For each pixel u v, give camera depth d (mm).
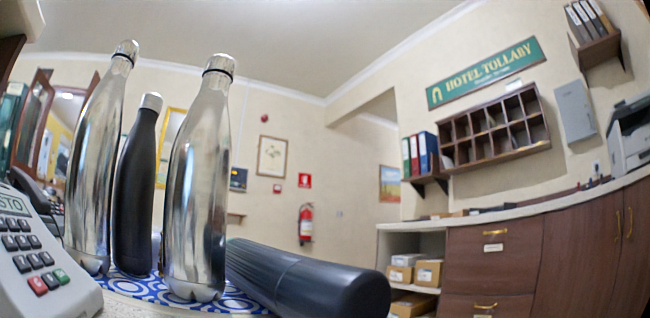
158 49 2385
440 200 1806
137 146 265
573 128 735
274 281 203
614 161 337
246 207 2946
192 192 233
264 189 3109
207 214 238
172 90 2737
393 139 4429
